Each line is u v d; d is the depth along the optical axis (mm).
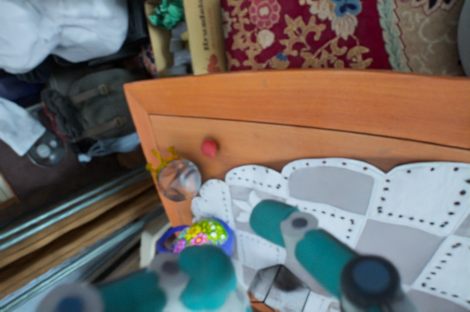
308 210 241
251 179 272
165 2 560
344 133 181
